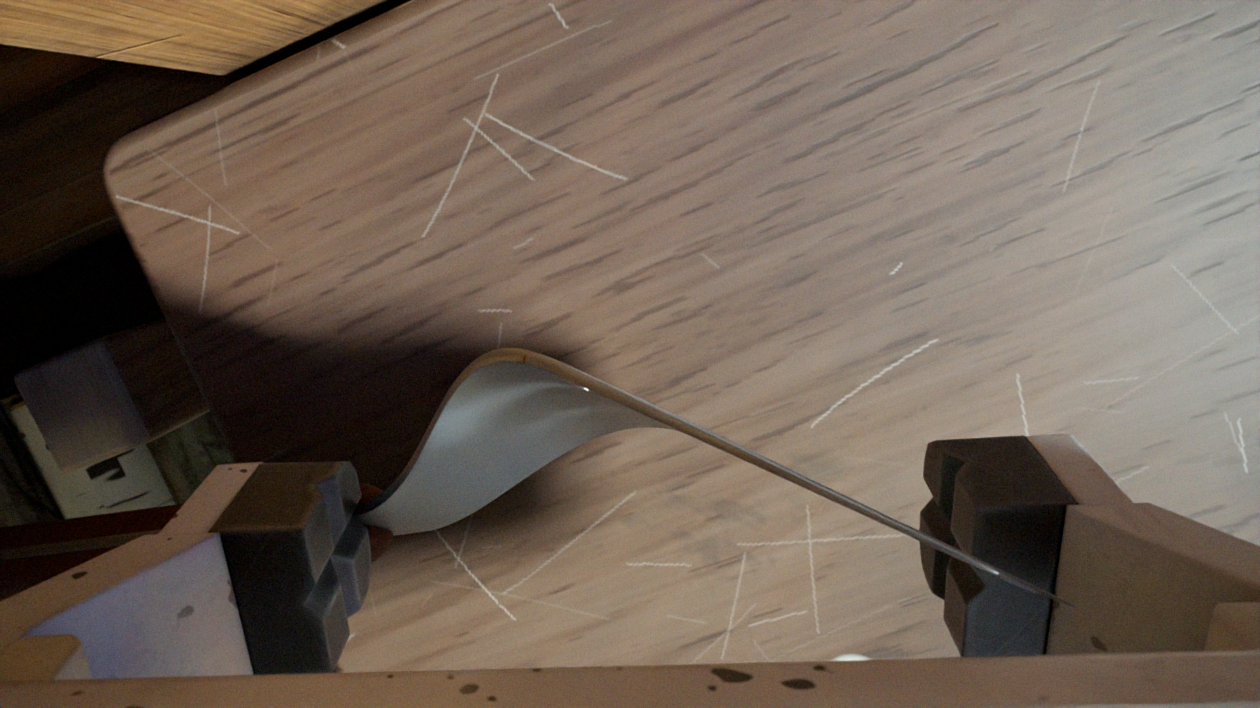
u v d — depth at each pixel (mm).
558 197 153
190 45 141
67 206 681
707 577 164
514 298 157
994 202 146
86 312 948
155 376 338
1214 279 145
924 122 145
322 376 164
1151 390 150
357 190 156
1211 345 147
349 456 166
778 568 162
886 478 157
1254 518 152
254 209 159
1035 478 96
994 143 144
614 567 165
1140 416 151
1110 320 148
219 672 97
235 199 159
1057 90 142
